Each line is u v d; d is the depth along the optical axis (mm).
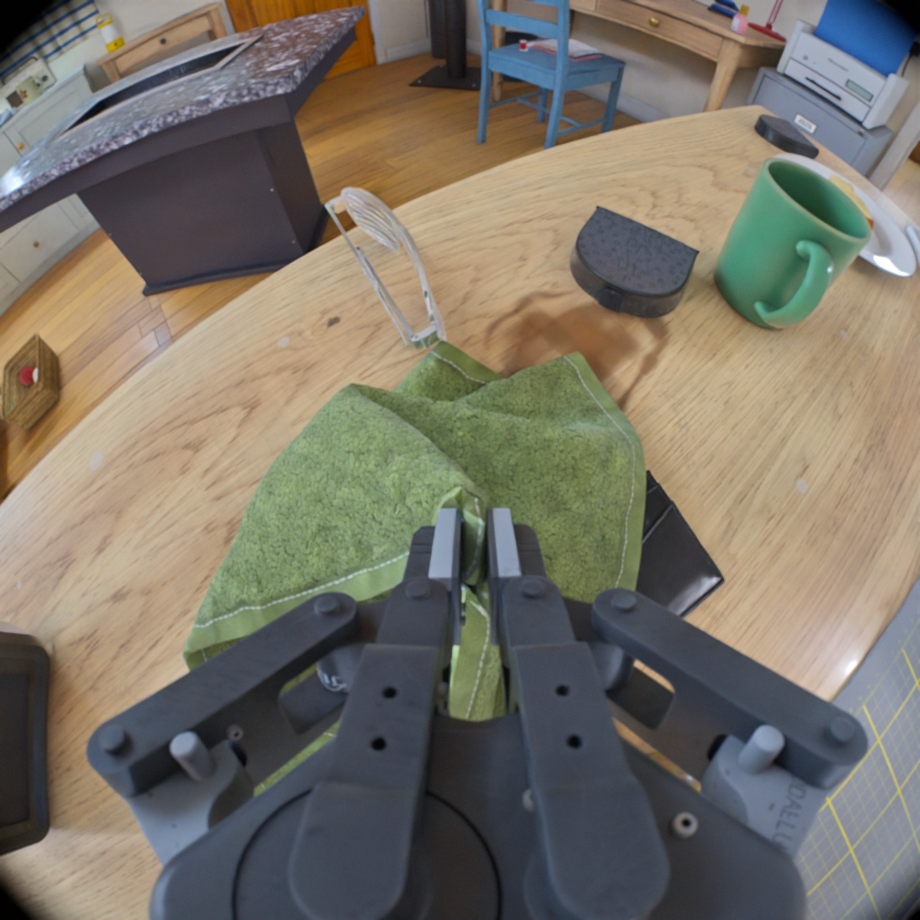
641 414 221
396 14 1805
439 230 276
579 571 178
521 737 54
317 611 77
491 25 1854
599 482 182
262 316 252
